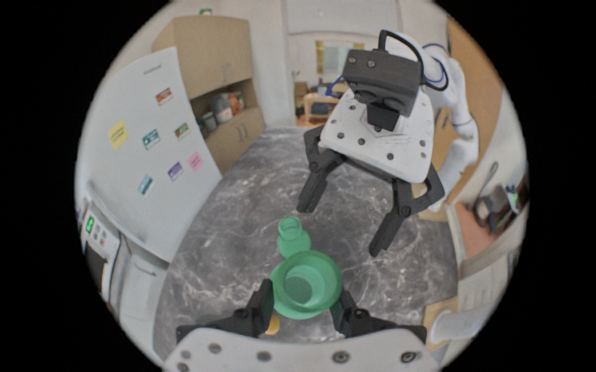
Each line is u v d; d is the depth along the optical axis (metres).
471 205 1.004
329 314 0.259
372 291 0.285
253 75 0.987
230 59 0.663
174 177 0.418
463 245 0.788
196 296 0.268
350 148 0.105
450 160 0.285
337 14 1.147
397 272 0.306
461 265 0.647
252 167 0.662
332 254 0.375
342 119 0.112
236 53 0.679
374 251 0.095
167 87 0.253
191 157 0.490
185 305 0.234
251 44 0.764
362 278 0.316
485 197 0.788
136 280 0.196
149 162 0.289
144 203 0.282
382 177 0.131
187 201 0.504
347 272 0.334
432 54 0.099
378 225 0.422
